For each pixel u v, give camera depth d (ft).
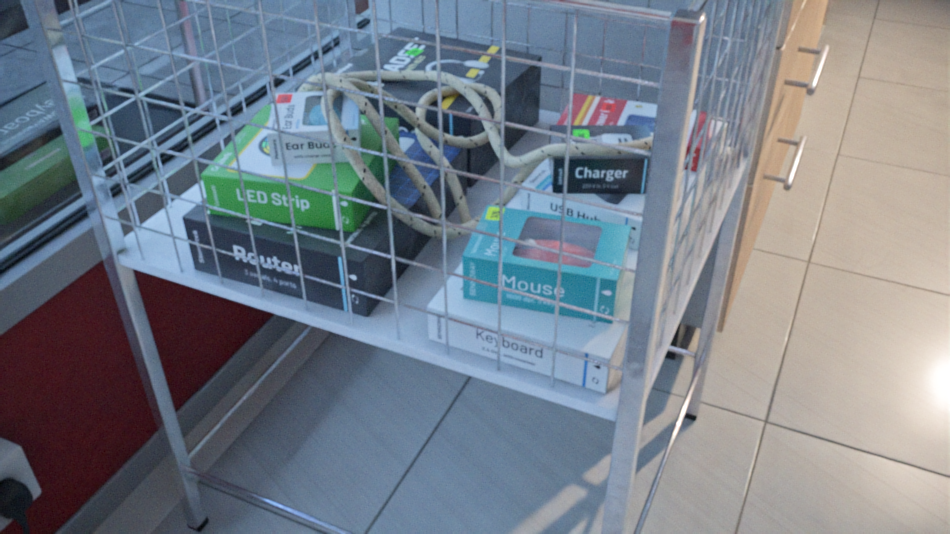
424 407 4.522
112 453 3.927
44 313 3.368
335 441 4.341
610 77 1.902
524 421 4.444
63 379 3.544
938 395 4.577
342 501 4.049
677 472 4.177
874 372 4.716
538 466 4.211
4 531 3.459
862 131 6.876
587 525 3.939
